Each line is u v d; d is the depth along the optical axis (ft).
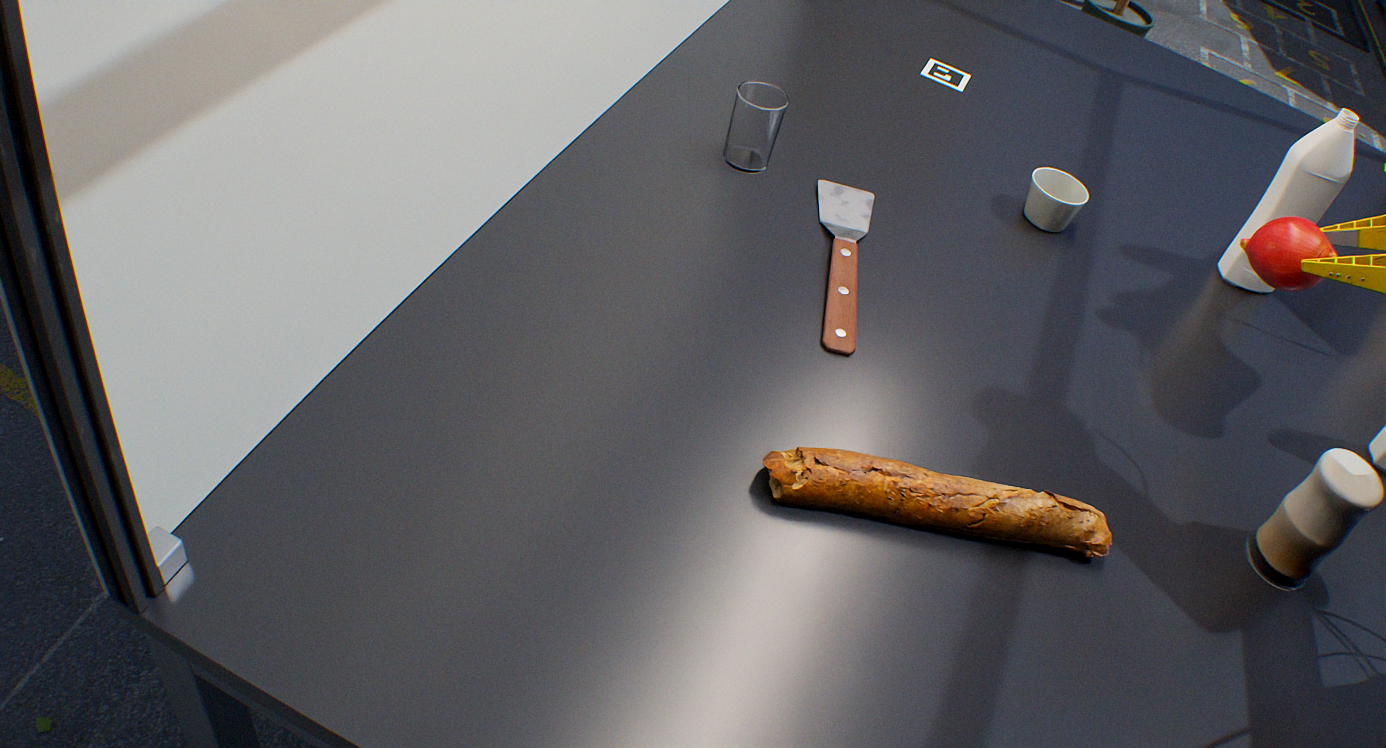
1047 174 4.482
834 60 5.150
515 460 2.992
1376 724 2.929
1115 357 3.929
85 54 1.667
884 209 4.289
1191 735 2.785
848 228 4.115
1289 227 2.936
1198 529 3.369
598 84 4.155
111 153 1.839
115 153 1.849
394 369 3.134
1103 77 5.791
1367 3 17.761
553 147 4.002
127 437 2.247
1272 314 4.421
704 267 3.776
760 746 2.528
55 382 1.832
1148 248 4.555
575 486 2.972
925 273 4.036
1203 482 3.539
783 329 3.629
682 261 3.774
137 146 1.900
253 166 2.290
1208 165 5.316
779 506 3.076
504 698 2.478
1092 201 4.732
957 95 5.178
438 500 2.839
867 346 3.659
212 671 2.407
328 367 3.050
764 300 3.717
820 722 2.607
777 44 5.143
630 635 2.674
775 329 3.620
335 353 3.055
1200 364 4.026
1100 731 2.742
